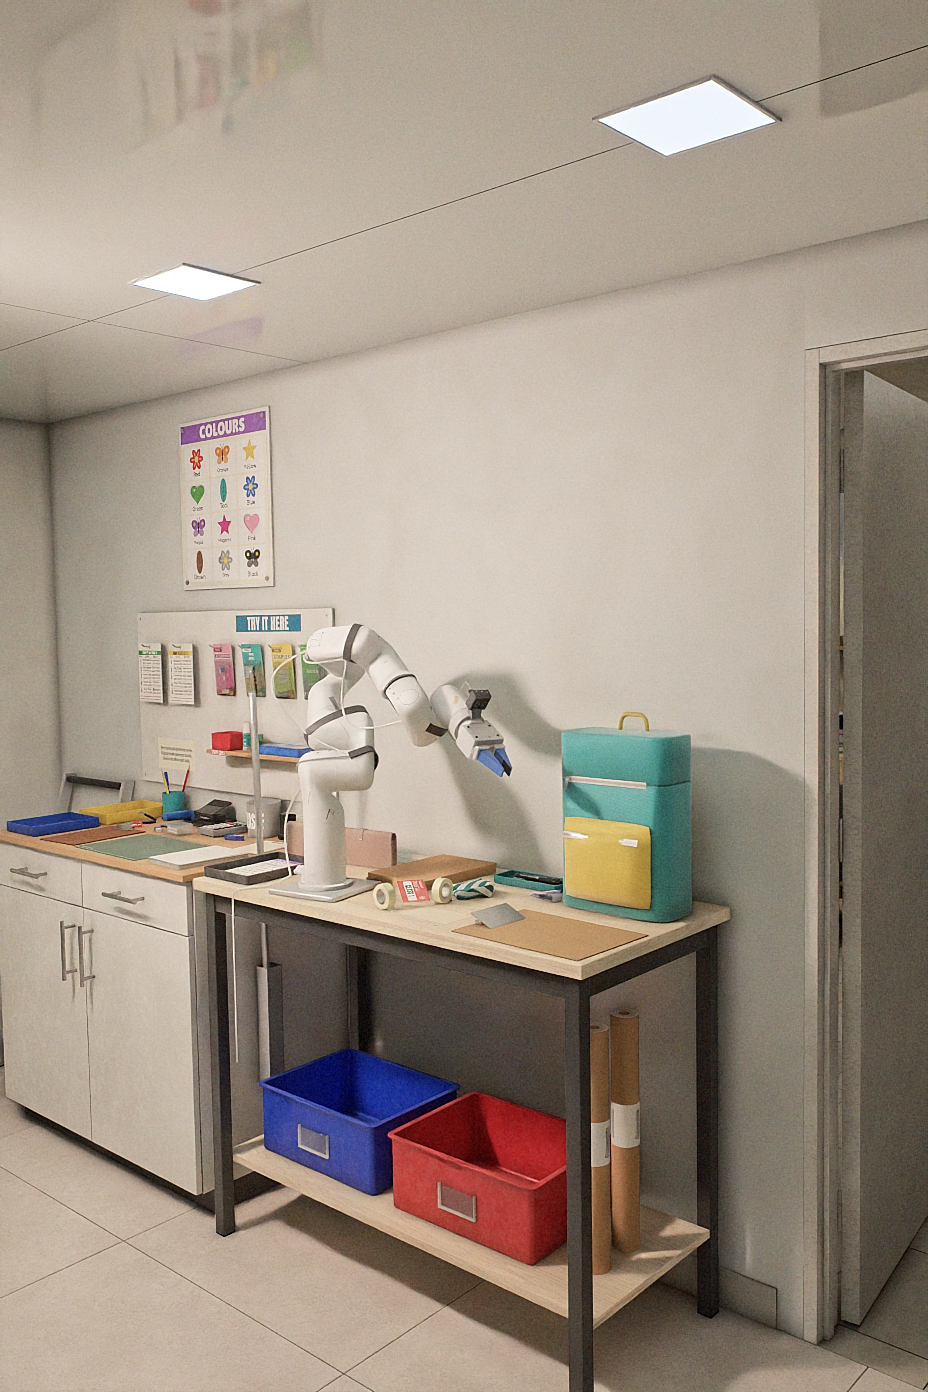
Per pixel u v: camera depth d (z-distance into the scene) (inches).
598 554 106.94
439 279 99.52
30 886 136.92
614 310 104.29
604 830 96.23
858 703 96.14
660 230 87.73
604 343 105.18
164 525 150.89
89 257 91.90
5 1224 119.02
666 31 57.70
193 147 70.87
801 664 94.60
